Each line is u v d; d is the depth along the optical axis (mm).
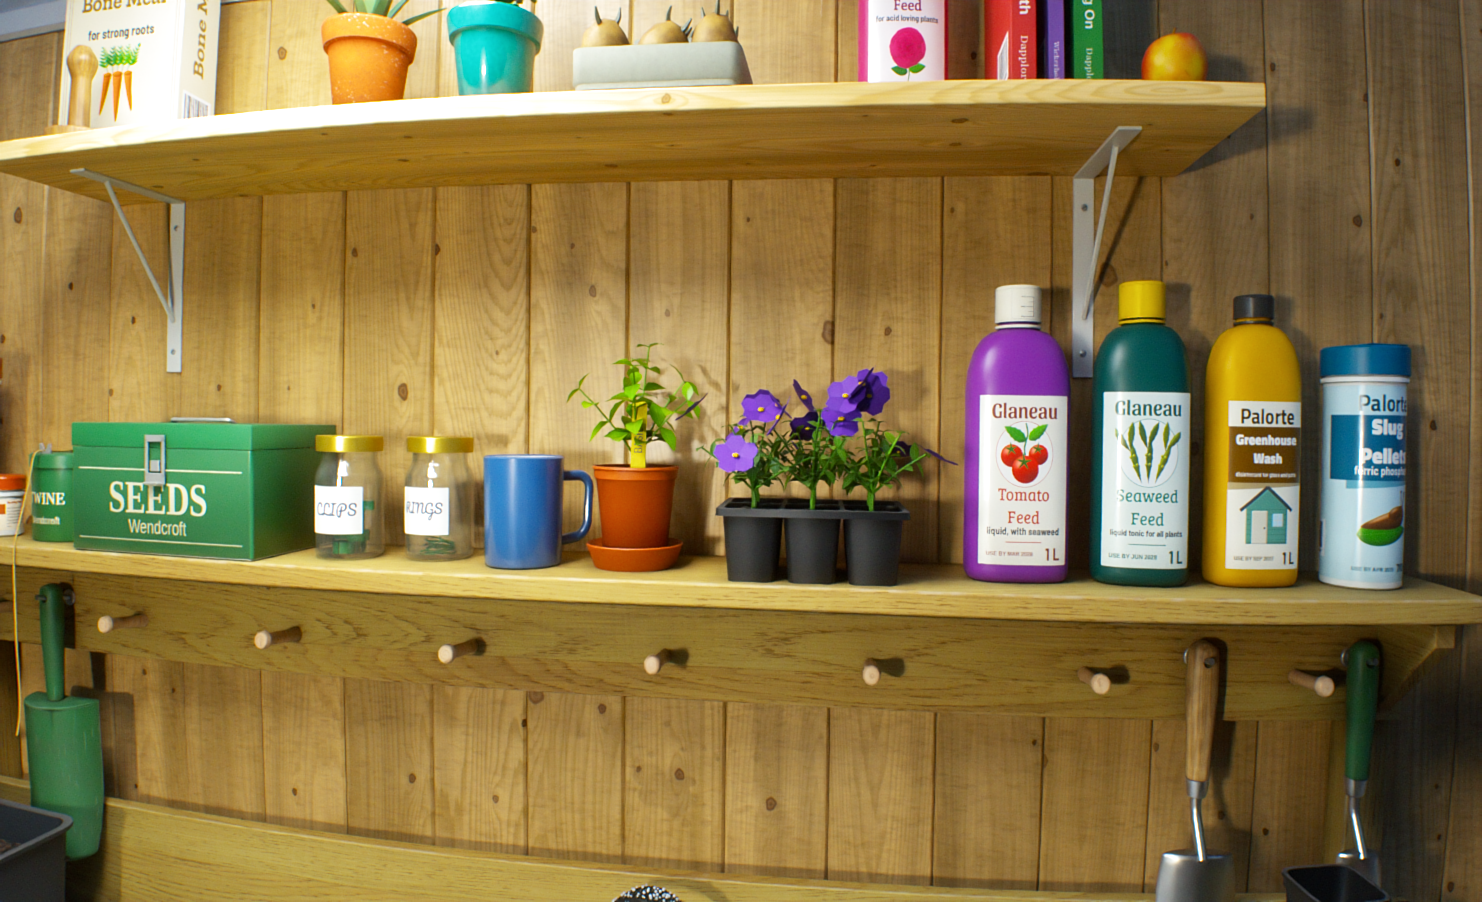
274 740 1091
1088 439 972
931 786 997
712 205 1018
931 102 763
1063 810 979
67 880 1059
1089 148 871
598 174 998
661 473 904
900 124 816
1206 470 872
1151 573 843
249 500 901
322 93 1074
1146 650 901
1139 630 902
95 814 1023
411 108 818
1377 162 930
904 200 994
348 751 1079
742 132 846
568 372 1040
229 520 904
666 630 960
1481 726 921
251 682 1094
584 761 1043
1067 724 977
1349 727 846
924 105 766
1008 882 986
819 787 1011
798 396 945
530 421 1046
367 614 1000
